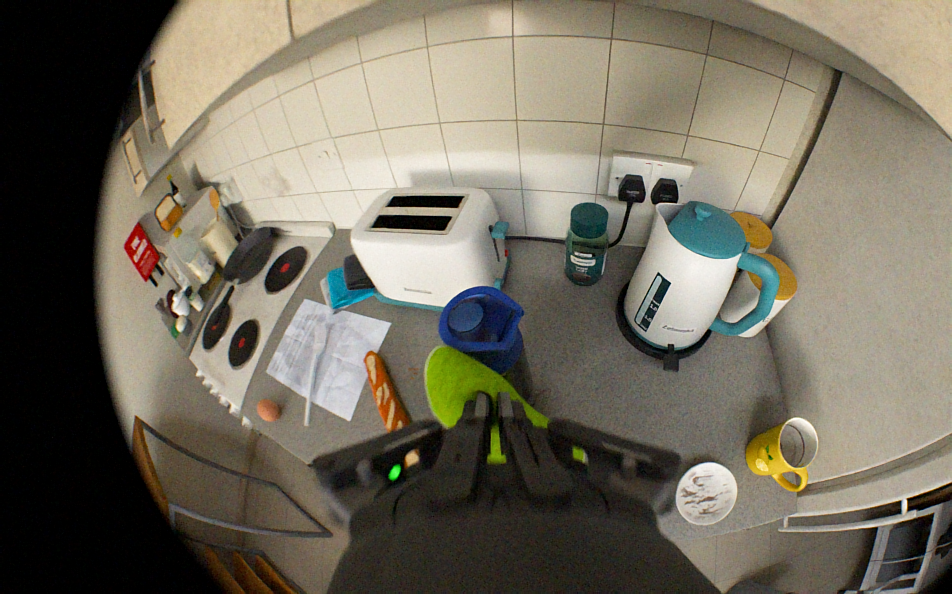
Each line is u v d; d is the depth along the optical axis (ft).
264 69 0.502
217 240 1.569
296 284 1.821
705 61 1.172
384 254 1.313
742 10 0.436
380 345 1.518
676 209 1.380
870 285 0.915
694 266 1.156
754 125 1.390
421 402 1.328
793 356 1.446
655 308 1.389
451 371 0.560
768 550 2.353
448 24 1.077
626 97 1.386
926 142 0.508
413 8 0.632
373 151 1.656
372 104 1.391
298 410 1.127
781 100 1.235
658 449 0.303
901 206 0.716
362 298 1.706
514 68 1.290
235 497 1.437
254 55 0.289
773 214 1.870
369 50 1.116
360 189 1.906
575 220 1.539
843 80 0.926
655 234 1.330
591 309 1.796
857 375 0.909
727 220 1.237
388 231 1.313
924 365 0.530
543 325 1.704
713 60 1.159
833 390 1.048
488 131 1.579
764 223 1.766
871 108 0.789
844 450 0.835
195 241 1.363
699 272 1.162
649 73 1.270
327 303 1.633
